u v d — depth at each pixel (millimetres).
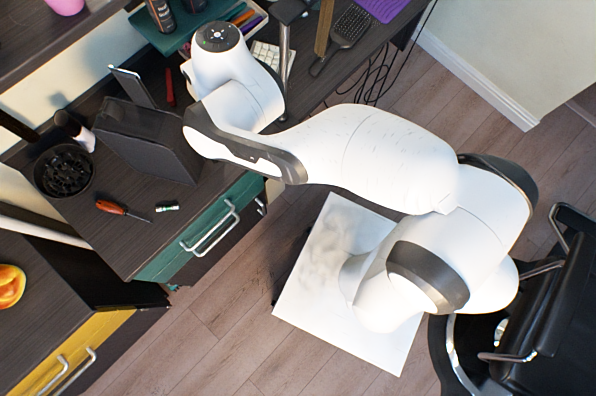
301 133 499
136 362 1623
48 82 848
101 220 927
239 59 602
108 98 723
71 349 969
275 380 1638
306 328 1074
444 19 1865
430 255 426
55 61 823
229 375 1632
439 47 1996
